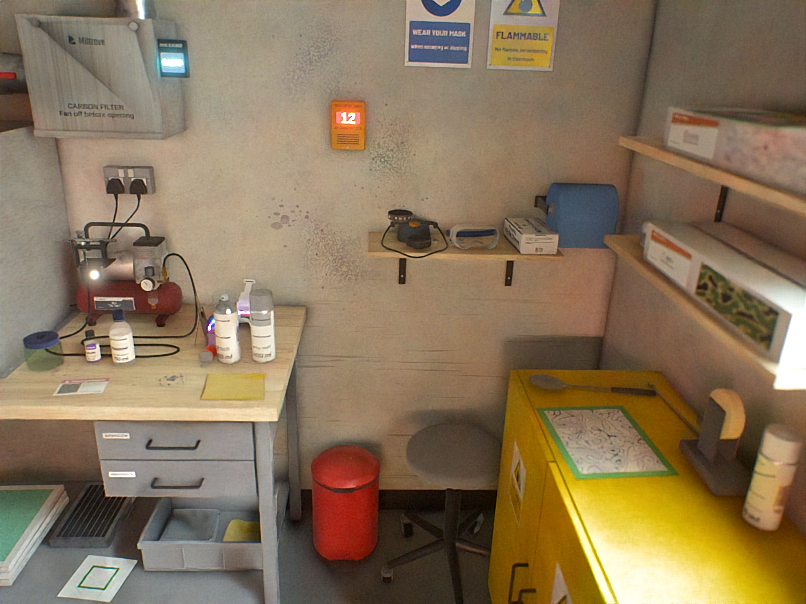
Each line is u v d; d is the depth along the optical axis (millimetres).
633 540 1222
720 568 1162
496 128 2080
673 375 1814
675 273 1346
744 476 1374
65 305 2092
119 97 1784
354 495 2208
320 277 2242
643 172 2042
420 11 1941
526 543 1637
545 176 2144
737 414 1350
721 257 1233
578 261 2259
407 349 2358
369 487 2237
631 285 2122
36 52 1733
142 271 2016
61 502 2303
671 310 1833
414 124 2065
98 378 1734
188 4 1911
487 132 2084
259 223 2163
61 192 2052
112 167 2037
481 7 1947
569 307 2323
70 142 2042
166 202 2124
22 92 1858
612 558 1176
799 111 1292
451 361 2383
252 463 1756
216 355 1872
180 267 2208
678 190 1803
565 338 2368
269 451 1745
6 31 1918
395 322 2316
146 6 1781
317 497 2255
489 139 2092
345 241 2198
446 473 2012
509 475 1853
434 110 2052
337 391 2410
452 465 2051
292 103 2026
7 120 1970
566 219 1994
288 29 1947
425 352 2365
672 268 1360
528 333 2354
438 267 2246
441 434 2215
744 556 1192
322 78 2003
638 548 1202
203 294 2247
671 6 1867
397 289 2270
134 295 2040
